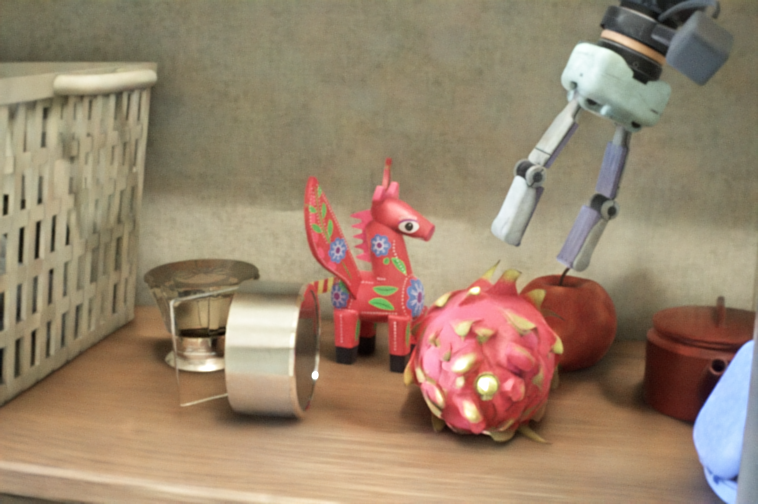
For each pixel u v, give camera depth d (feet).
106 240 2.576
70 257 2.388
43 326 2.297
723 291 2.682
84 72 2.287
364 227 2.471
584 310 2.408
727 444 1.729
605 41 1.955
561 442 2.050
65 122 2.253
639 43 1.923
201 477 1.860
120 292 2.710
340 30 2.740
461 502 1.784
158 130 2.895
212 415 2.159
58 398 2.227
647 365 2.246
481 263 2.793
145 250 2.975
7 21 2.919
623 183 2.678
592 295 2.434
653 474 1.901
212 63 2.826
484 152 2.732
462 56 2.693
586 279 2.513
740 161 2.607
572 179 2.701
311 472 1.894
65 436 2.022
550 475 1.896
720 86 2.580
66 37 2.893
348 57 2.751
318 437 2.058
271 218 2.882
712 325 2.178
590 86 1.920
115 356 2.522
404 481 1.865
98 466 1.889
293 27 2.763
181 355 2.434
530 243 2.757
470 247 2.790
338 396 2.288
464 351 1.961
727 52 1.682
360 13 2.721
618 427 2.130
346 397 2.283
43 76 2.104
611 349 2.653
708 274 2.681
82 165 2.366
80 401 2.214
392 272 2.436
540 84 2.668
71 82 2.149
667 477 1.887
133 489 1.841
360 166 2.804
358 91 2.764
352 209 2.832
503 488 1.841
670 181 2.653
